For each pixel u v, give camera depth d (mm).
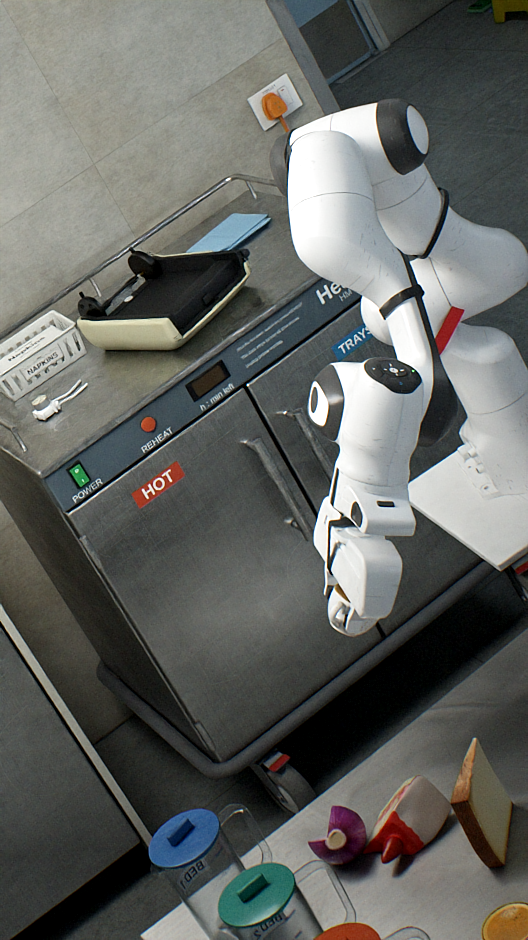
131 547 3356
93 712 4161
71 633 4121
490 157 6085
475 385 2565
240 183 4144
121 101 4024
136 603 3372
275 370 3418
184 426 3381
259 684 3481
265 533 3449
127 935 3487
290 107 4157
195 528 3397
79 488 3304
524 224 5470
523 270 2506
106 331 3553
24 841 3478
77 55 3978
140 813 3835
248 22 4109
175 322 3406
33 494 3489
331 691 3510
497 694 2222
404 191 2436
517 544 2496
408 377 2030
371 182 2344
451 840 2027
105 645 3857
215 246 3800
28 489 3505
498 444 2597
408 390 2018
